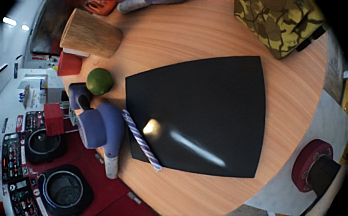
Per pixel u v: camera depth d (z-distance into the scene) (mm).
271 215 465
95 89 188
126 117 189
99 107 169
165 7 146
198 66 131
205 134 138
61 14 182
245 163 114
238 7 73
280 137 94
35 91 1748
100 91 196
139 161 216
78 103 228
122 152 241
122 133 181
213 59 120
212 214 149
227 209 135
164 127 166
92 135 141
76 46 142
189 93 142
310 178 83
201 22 124
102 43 175
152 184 209
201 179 156
